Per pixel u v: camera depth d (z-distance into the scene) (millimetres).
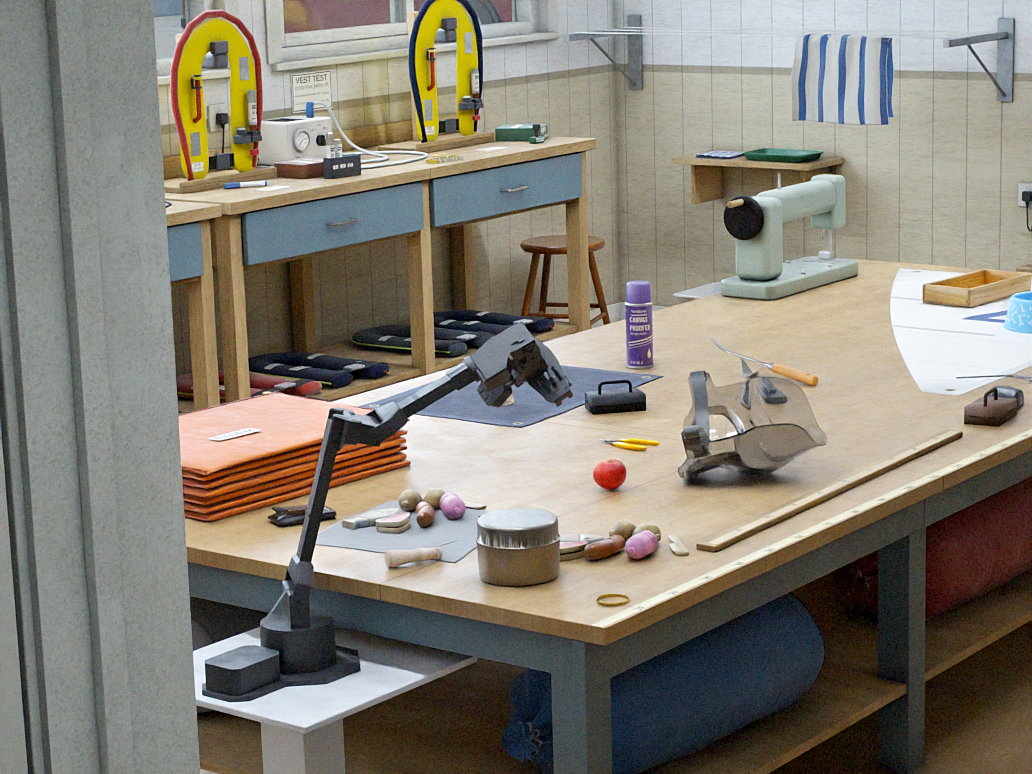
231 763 4429
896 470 4671
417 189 7657
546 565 3986
